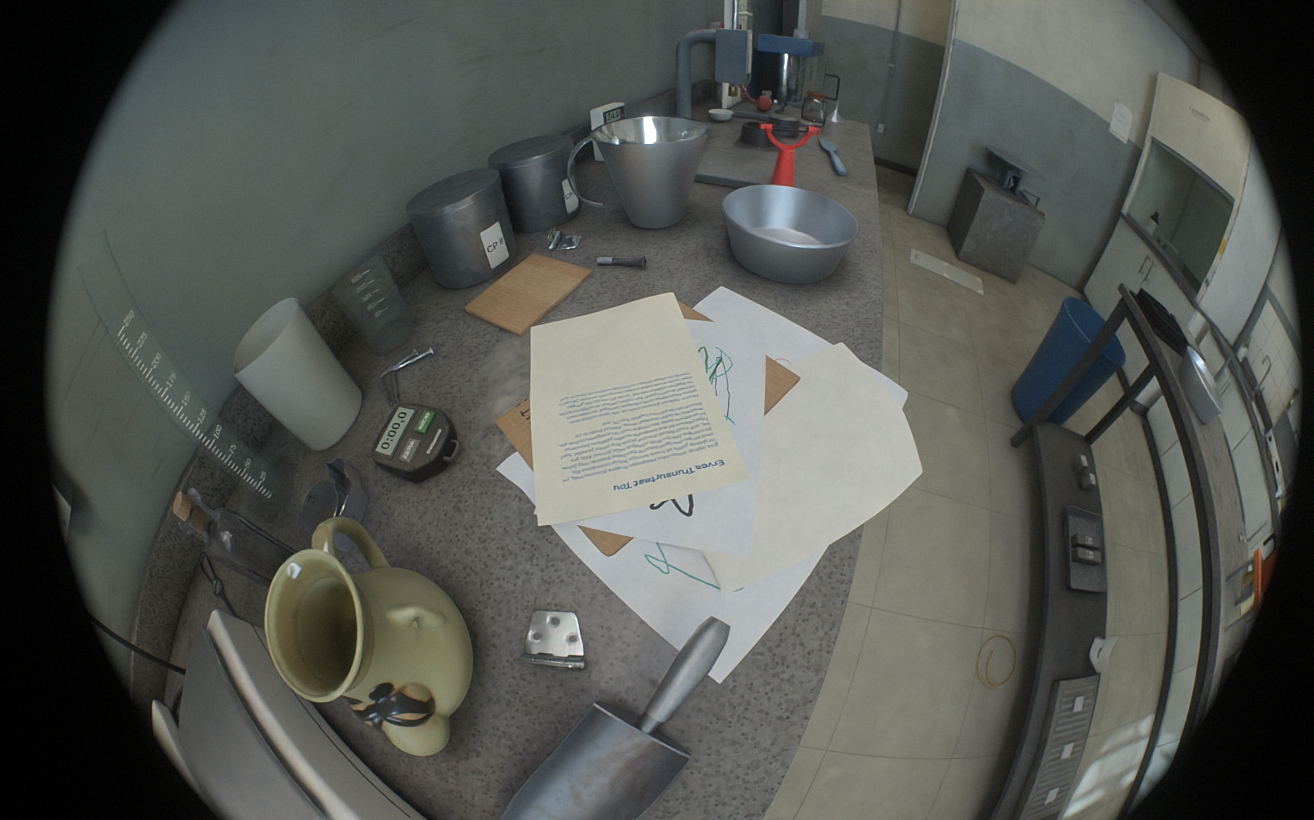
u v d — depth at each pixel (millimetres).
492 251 420
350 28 205
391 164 368
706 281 421
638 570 231
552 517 247
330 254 335
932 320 1738
